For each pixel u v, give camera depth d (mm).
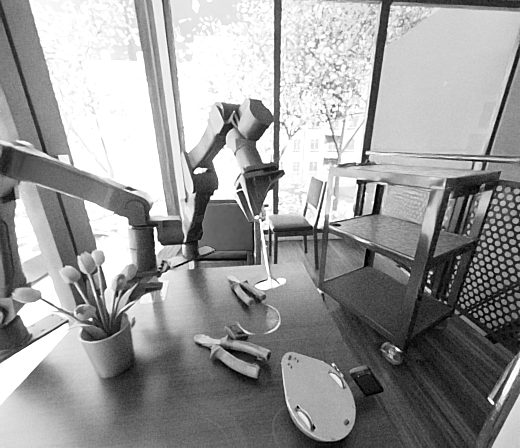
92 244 1296
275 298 697
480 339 1478
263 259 2532
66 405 408
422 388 1178
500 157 1286
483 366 1296
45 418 389
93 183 461
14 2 894
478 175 1053
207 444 355
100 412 397
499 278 3578
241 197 502
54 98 1068
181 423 381
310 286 756
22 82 930
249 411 399
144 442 357
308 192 2407
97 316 458
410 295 1126
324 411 353
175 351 516
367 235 1384
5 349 497
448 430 1003
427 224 1003
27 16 946
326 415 349
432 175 1044
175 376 460
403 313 1175
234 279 775
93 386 441
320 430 330
